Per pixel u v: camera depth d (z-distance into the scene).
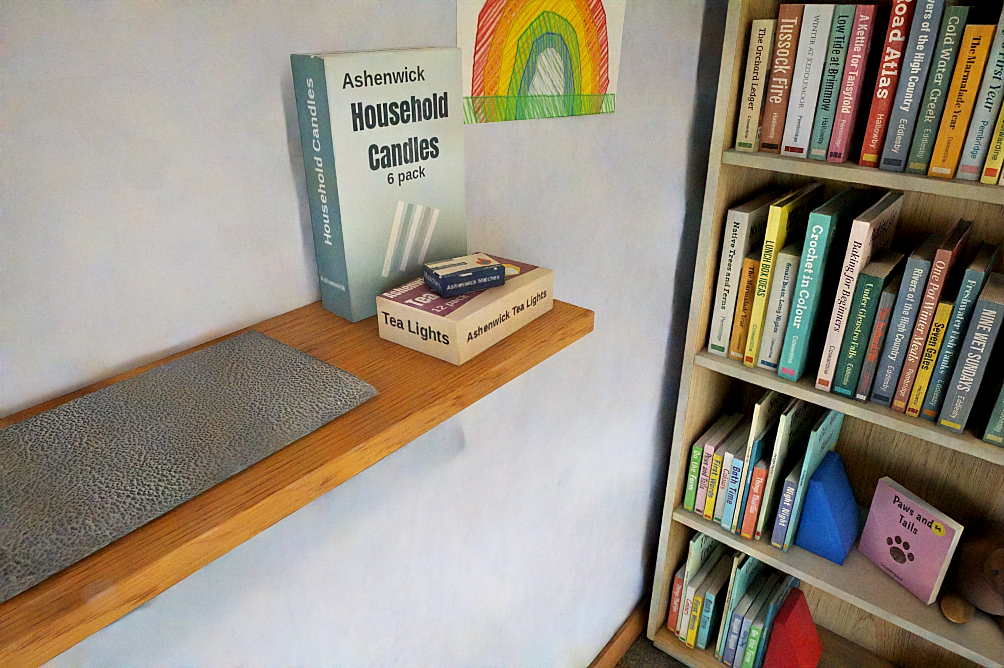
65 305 0.433
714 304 1.157
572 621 1.251
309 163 0.511
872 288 0.947
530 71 0.719
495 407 0.851
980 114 0.808
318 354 0.497
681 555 1.436
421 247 0.573
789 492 1.157
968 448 0.921
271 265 0.544
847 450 1.297
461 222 0.599
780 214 0.994
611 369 1.075
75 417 0.405
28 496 0.344
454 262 0.524
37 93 0.389
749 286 1.077
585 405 1.041
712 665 1.386
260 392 0.437
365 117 0.494
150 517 0.334
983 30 0.770
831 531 1.162
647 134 0.952
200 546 0.327
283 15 0.491
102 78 0.413
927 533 1.069
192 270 0.493
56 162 0.406
